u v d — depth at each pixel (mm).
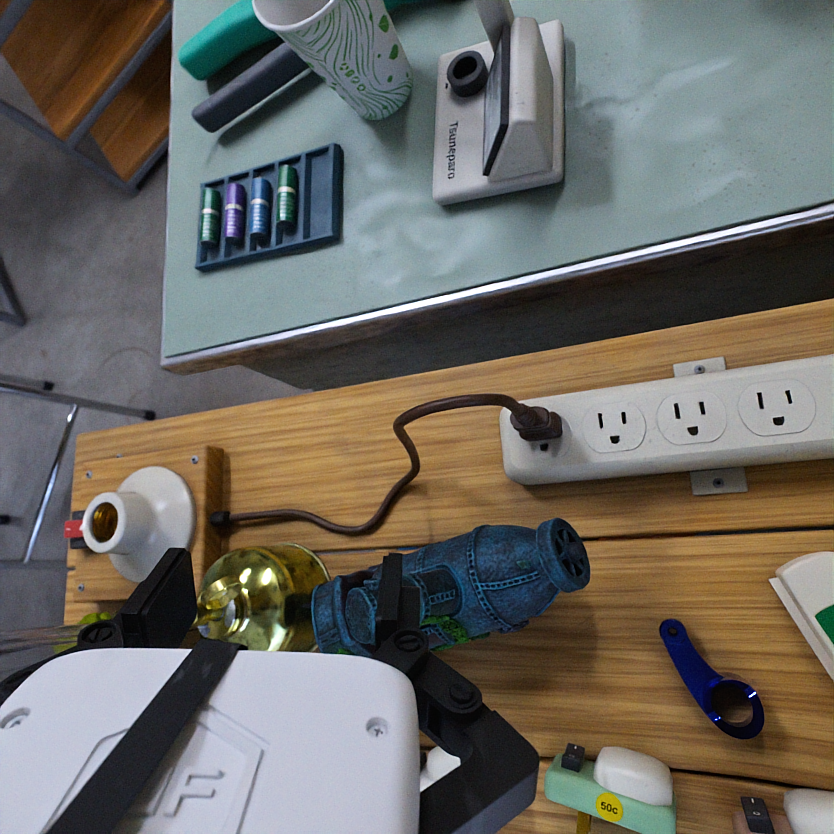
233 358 511
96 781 118
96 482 526
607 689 352
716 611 337
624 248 375
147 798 121
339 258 465
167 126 1666
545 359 403
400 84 450
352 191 471
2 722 140
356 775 127
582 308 493
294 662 154
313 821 117
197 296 520
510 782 148
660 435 335
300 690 146
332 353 569
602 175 389
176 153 565
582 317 513
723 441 322
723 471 345
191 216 541
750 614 330
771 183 347
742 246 361
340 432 459
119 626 188
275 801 120
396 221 449
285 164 500
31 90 1609
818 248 412
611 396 350
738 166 356
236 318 497
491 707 377
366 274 452
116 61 1484
